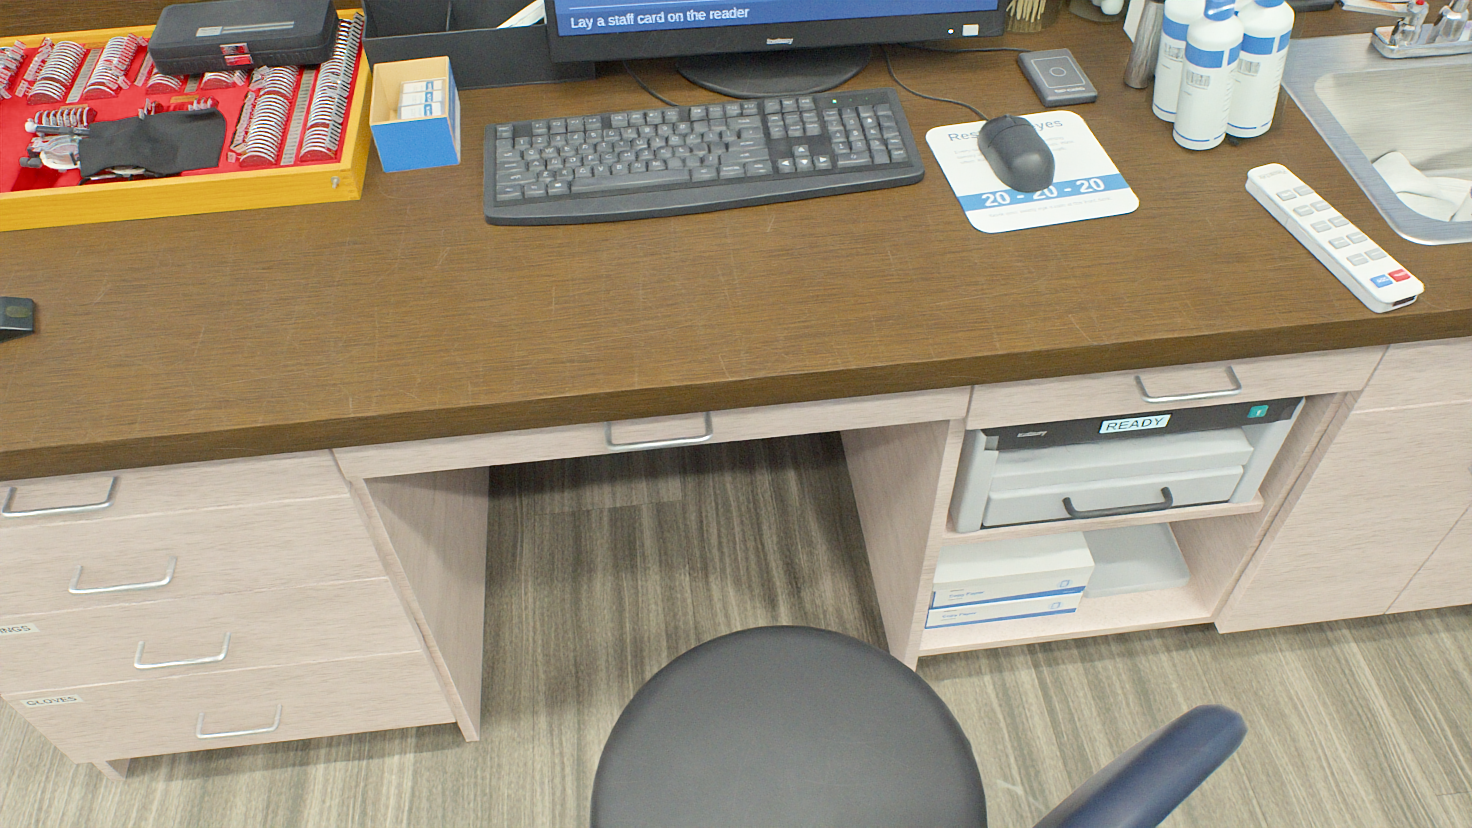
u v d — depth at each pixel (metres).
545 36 1.259
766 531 1.813
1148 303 1.050
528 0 1.298
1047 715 1.597
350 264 1.104
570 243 1.119
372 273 1.095
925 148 1.212
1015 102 1.265
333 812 1.522
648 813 1.004
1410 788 1.518
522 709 1.617
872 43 1.244
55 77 1.258
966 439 1.259
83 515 1.092
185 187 1.134
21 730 1.606
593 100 1.281
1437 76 1.313
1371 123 1.350
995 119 1.185
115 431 0.967
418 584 1.321
